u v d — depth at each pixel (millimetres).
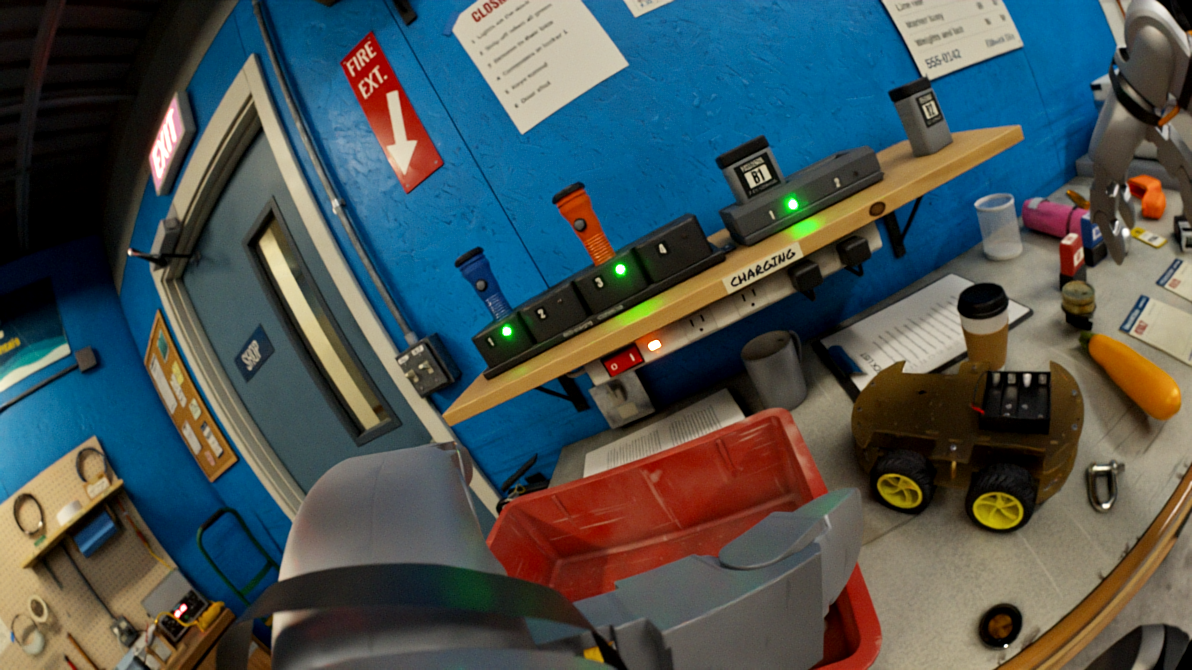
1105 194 99
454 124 616
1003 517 172
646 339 405
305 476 1152
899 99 321
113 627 439
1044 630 81
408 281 728
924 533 229
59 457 547
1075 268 236
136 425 1023
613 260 425
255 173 788
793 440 297
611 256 461
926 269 550
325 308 875
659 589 59
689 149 571
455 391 795
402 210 681
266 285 898
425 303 738
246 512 1287
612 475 406
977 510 188
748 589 51
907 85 300
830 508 73
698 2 480
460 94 593
